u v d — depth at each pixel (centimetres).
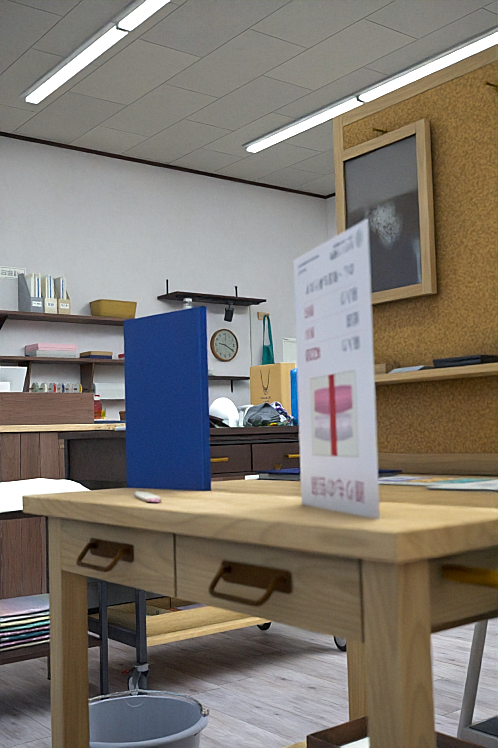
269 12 467.3
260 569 92.5
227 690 277.9
